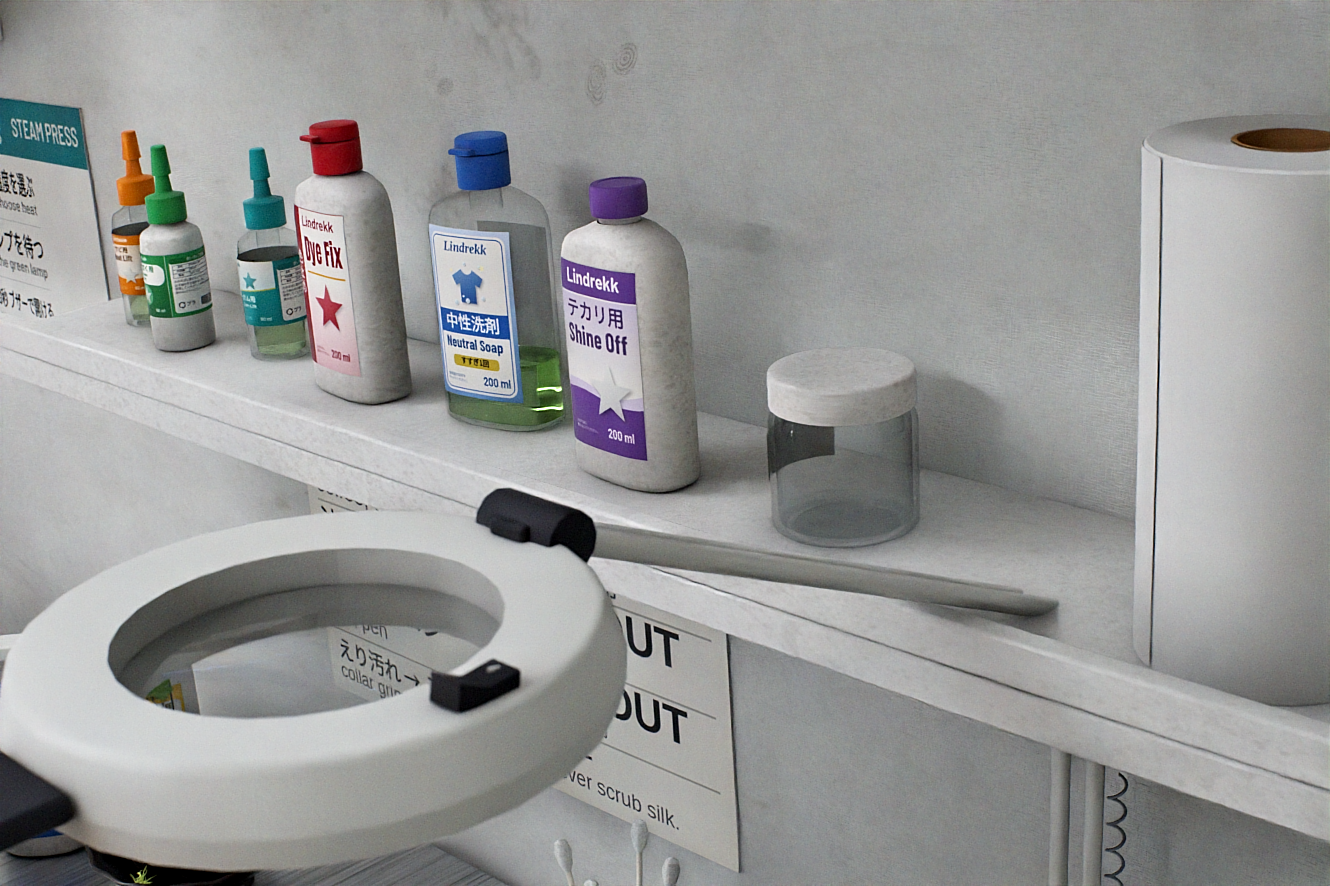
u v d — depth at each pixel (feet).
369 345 3.563
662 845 3.917
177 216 3.968
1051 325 2.868
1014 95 2.796
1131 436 2.822
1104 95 2.688
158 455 4.972
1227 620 2.273
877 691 3.351
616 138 3.419
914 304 3.045
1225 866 2.916
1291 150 2.160
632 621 3.763
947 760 3.277
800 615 2.616
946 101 2.886
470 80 3.657
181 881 4.233
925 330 3.044
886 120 2.978
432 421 3.500
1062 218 2.799
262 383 3.787
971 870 3.310
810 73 3.059
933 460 3.110
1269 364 2.147
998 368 2.962
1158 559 2.339
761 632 2.680
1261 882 2.875
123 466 5.132
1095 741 2.309
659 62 3.289
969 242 2.933
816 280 3.179
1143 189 2.253
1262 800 2.156
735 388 3.387
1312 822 2.115
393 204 3.941
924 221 2.983
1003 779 3.197
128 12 4.468
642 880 4.001
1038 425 2.939
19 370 4.135
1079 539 2.803
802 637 2.624
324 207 3.510
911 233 3.008
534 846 4.250
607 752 3.944
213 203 4.433
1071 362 2.861
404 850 4.469
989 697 2.412
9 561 5.872
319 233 3.540
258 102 4.185
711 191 3.291
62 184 4.917
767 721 3.578
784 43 3.080
